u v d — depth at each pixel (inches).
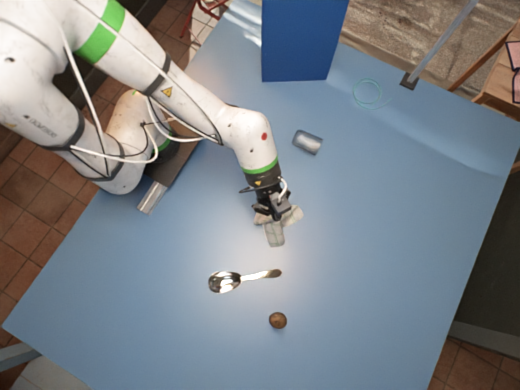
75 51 20.93
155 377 36.60
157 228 41.00
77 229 41.02
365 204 41.68
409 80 45.43
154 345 37.47
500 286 46.90
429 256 39.94
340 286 39.08
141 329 37.92
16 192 73.18
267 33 37.53
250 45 48.01
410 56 82.20
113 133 31.61
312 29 37.33
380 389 36.19
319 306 38.50
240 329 37.88
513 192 56.69
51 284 39.29
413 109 45.16
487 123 44.54
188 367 36.85
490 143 43.77
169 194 42.15
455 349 64.37
